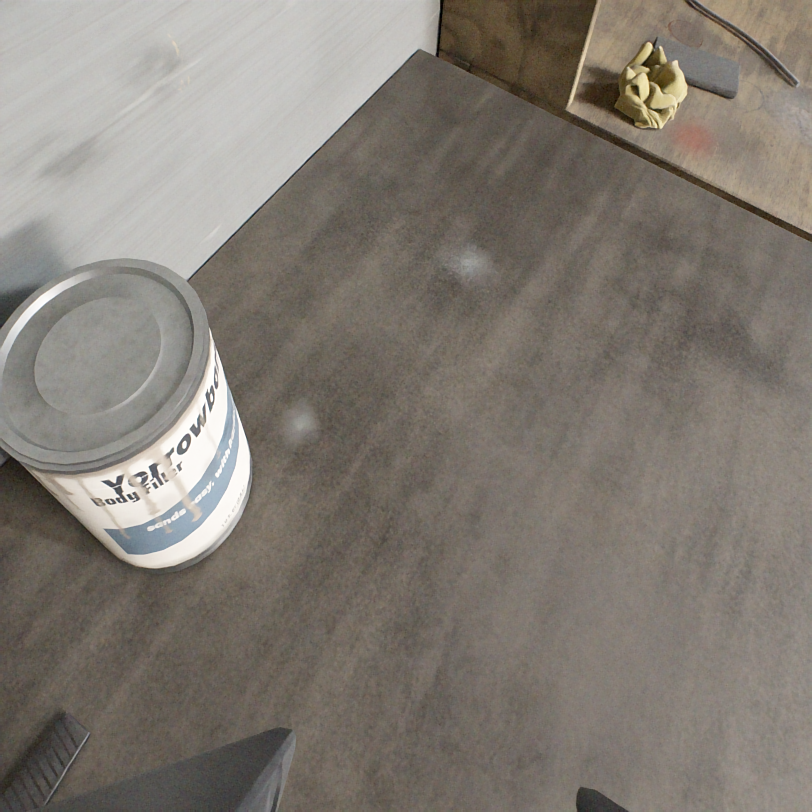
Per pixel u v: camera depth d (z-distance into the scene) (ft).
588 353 1.443
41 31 0.923
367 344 1.415
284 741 0.320
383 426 1.303
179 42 1.167
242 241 1.564
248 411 1.301
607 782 0.982
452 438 1.298
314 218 1.625
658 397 1.388
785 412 1.389
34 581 1.090
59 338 0.876
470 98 1.962
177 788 0.242
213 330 1.409
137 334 0.888
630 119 2.071
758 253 1.663
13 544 1.122
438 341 1.433
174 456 0.868
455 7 2.083
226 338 1.399
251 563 1.131
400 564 1.148
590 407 1.362
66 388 0.833
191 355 0.866
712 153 1.999
